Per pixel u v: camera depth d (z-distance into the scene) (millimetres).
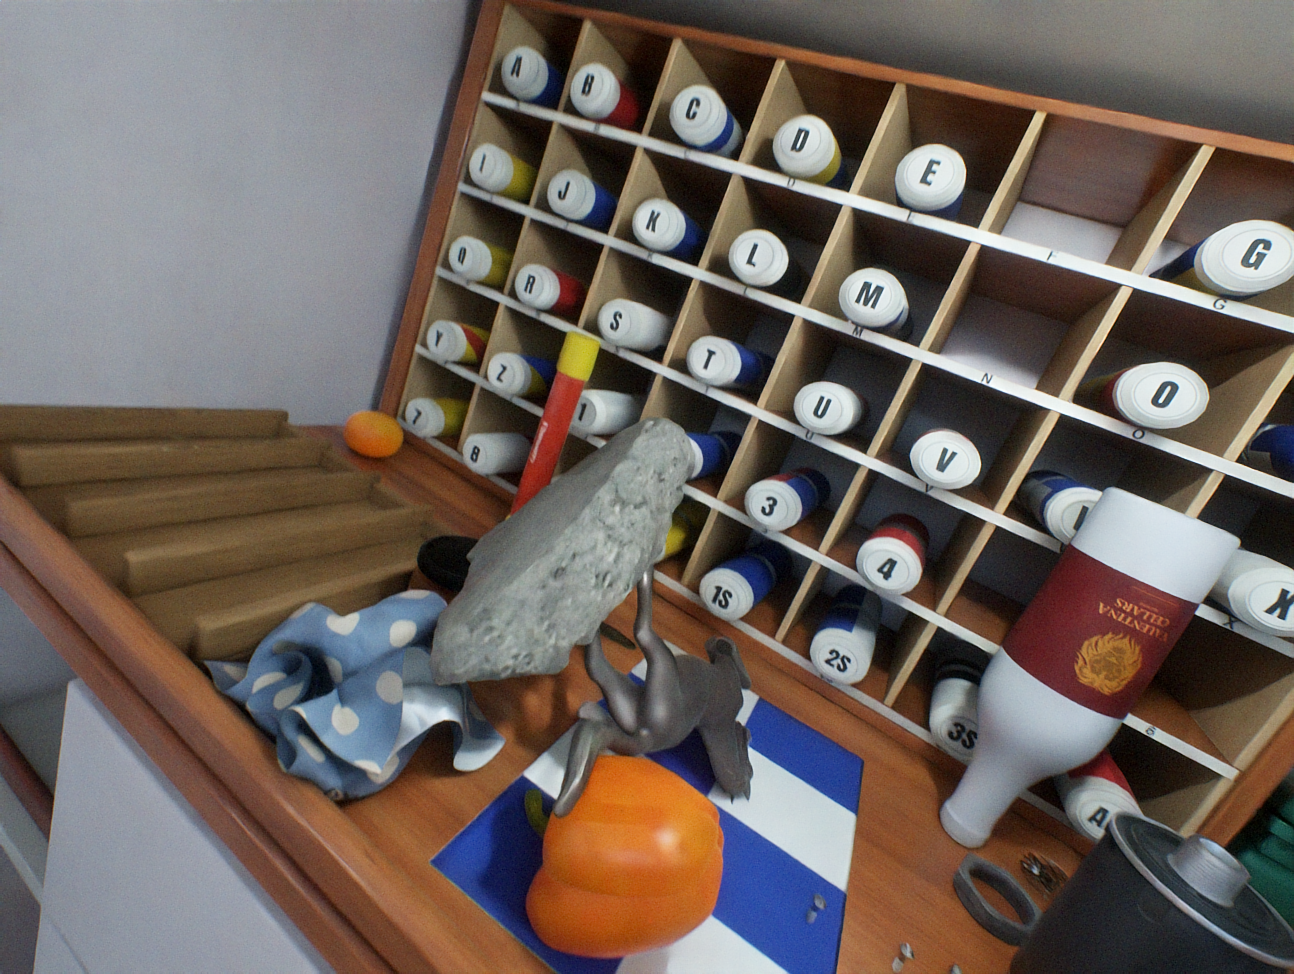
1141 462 586
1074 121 455
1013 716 404
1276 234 390
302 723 283
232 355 658
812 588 626
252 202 608
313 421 779
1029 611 419
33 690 575
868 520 740
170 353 606
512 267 690
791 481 582
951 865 421
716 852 276
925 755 536
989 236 481
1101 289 478
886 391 717
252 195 606
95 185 505
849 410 524
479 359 750
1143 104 462
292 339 707
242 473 534
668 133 631
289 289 678
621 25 603
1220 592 430
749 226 635
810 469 697
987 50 472
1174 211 432
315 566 448
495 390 714
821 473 705
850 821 424
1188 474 472
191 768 289
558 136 654
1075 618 385
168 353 605
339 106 637
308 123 619
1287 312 449
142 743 307
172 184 548
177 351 611
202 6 511
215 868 298
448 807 318
